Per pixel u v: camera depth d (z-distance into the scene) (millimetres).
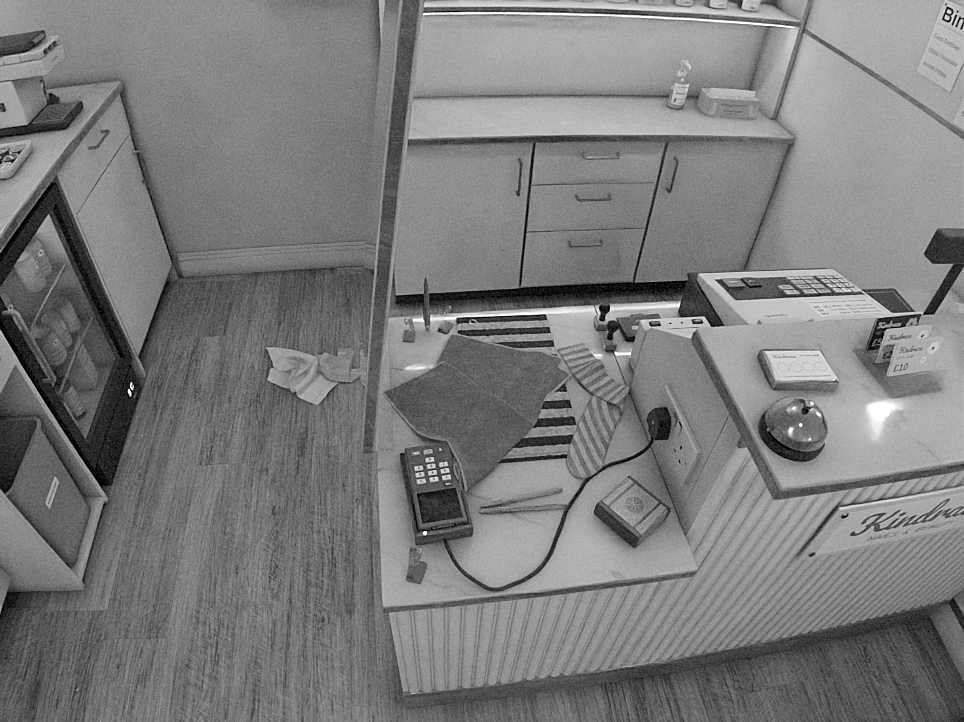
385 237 794
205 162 2359
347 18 2057
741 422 775
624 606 1172
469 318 1372
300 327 2482
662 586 1130
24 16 1863
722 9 2021
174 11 1951
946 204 1523
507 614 1124
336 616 1654
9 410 1541
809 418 704
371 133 2371
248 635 1604
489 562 966
